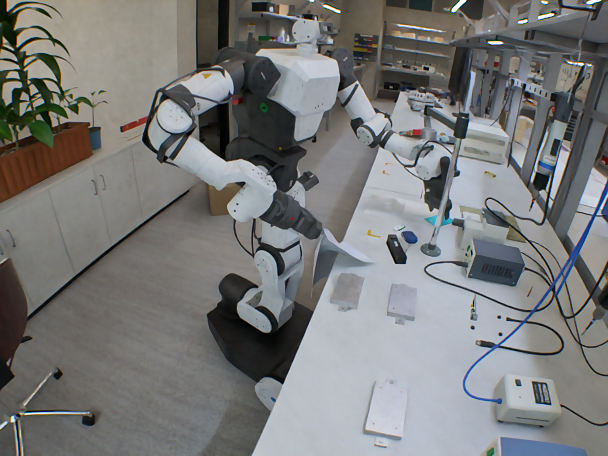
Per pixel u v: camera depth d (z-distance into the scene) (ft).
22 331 3.038
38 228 5.423
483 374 2.322
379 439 1.882
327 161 13.982
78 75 9.986
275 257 4.371
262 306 5.071
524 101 17.207
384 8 25.385
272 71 2.827
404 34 25.965
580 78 1.747
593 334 2.617
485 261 3.208
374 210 4.524
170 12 8.173
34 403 4.138
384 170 5.844
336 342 2.591
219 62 2.788
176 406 4.621
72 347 5.223
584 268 3.679
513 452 1.491
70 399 4.342
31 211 5.202
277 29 14.785
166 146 2.265
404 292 3.058
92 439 3.875
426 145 3.819
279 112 3.241
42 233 5.536
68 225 6.179
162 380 4.989
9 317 2.796
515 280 3.200
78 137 6.291
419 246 3.834
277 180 3.926
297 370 2.344
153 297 6.622
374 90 28.061
